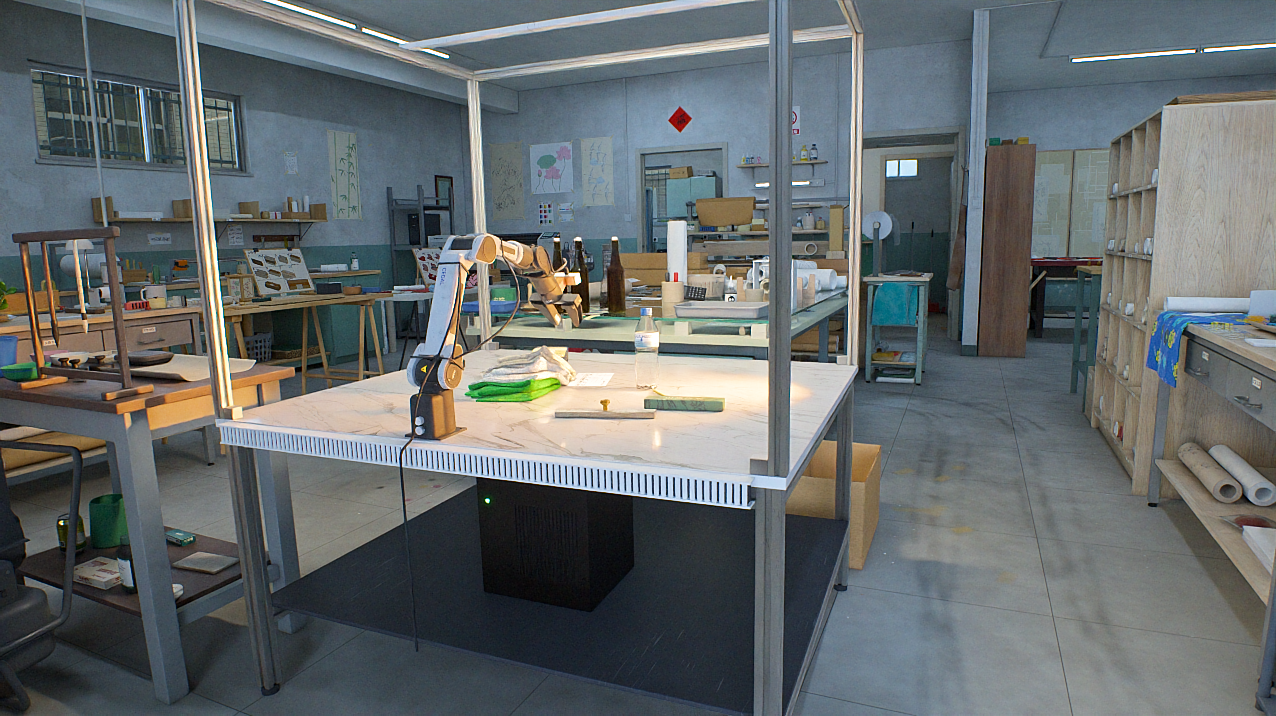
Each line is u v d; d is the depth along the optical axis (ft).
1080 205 30.620
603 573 5.694
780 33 3.478
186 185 20.105
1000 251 20.466
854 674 5.914
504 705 5.621
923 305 16.905
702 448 4.368
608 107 28.105
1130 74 27.821
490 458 4.365
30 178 16.544
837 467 7.149
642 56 7.316
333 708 5.596
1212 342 7.131
